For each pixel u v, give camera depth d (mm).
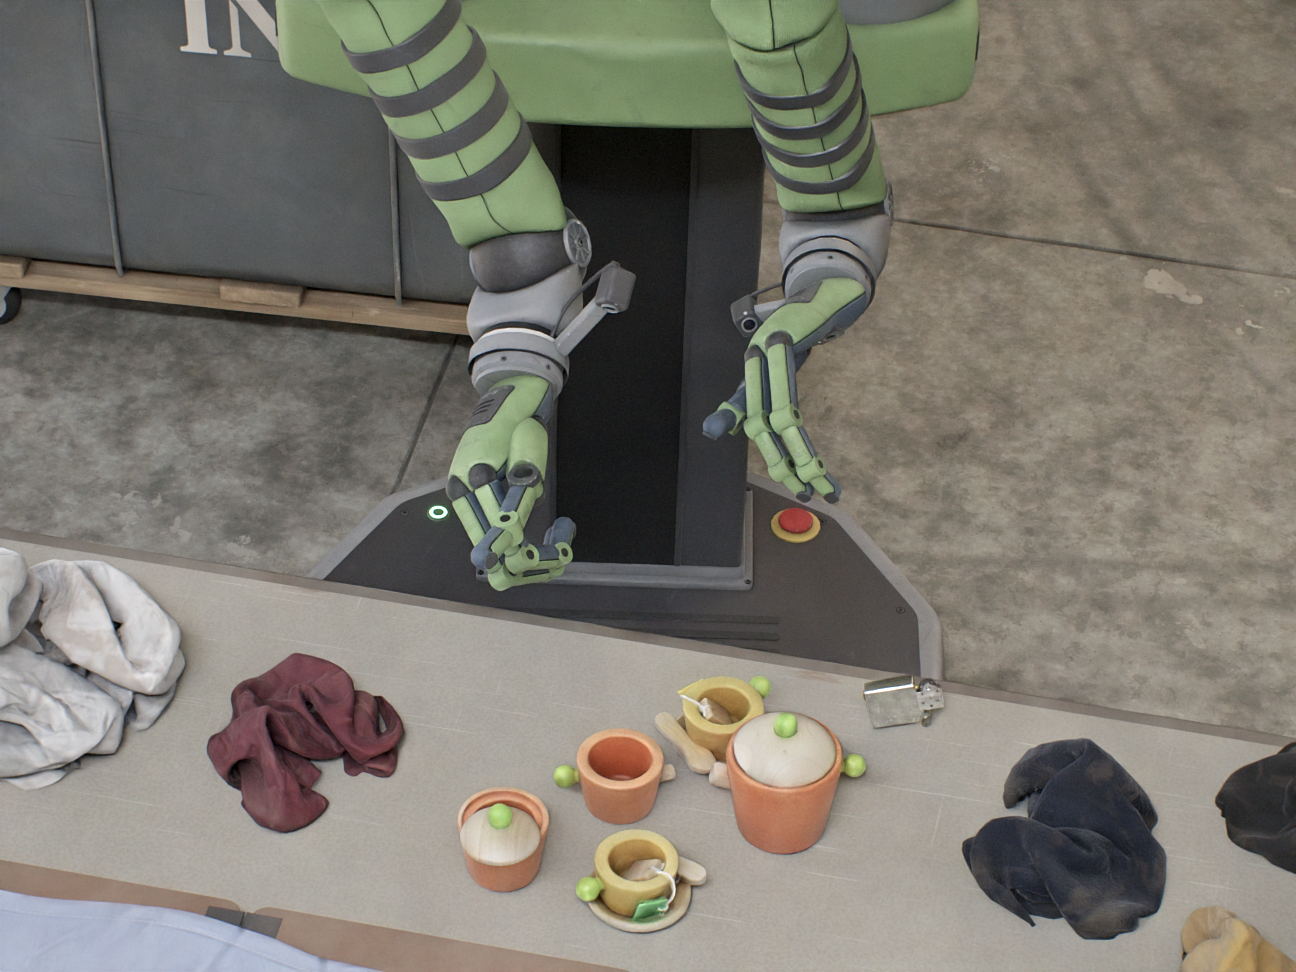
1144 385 4023
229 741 2313
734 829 2303
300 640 2426
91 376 3989
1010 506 3861
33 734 2287
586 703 2387
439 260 3820
